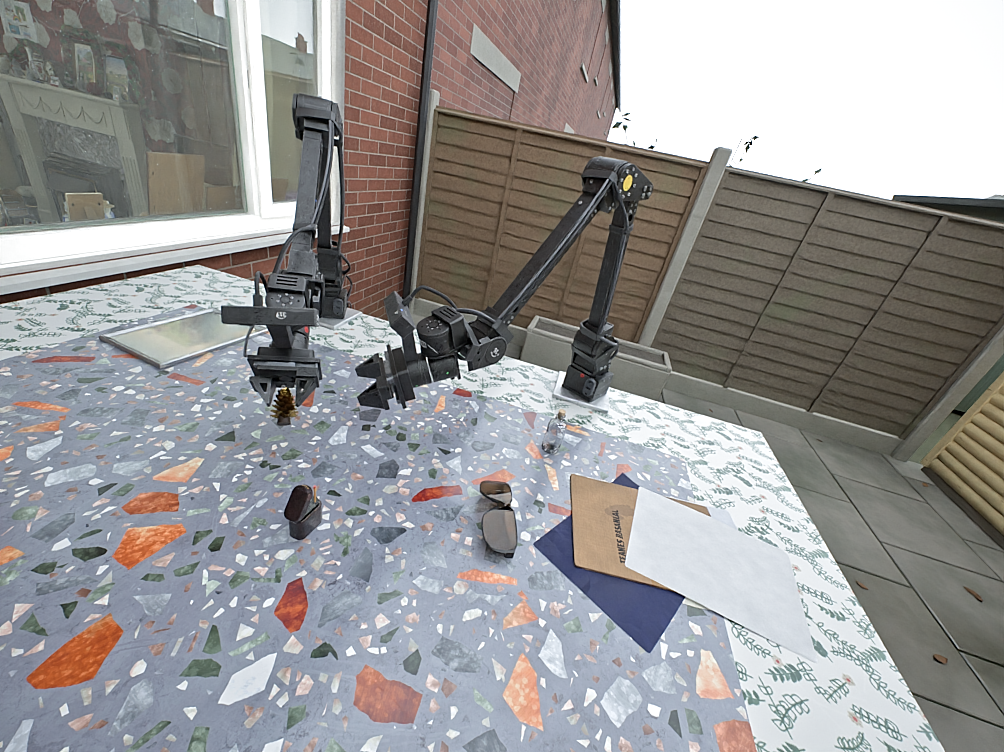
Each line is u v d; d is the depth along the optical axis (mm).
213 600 490
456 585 567
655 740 453
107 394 764
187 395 805
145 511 573
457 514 676
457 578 576
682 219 2857
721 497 852
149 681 413
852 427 3134
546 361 3177
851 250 2680
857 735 498
